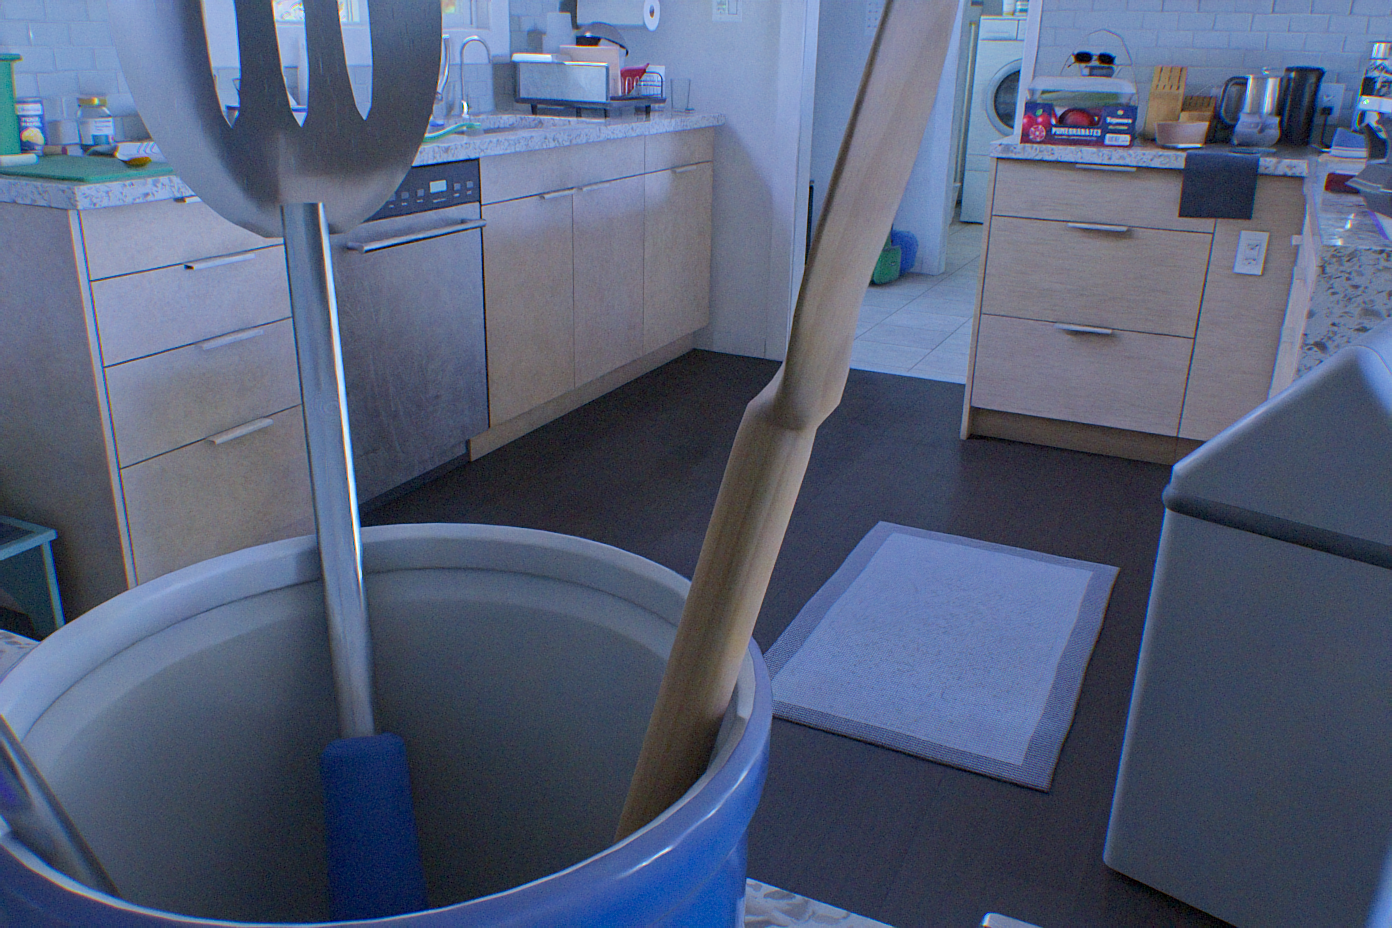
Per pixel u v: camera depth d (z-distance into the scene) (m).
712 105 4.372
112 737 0.219
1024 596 2.661
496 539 0.258
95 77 2.707
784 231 4.386
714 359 4.560
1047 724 2.163
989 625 2.525
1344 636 1.466
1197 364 3.346
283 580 0.250
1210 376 3.341
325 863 0.274
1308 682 1.510
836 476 3.374
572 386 3.736
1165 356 3.376
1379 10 3.402
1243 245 3.196
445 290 3.051
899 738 2.108
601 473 3.352
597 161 3.637
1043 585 2.717
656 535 2.947
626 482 3.290
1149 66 3.703
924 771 2.022
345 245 2.684
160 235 2.225
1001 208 3.446
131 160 2.235
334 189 0.252
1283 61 3.543
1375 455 1.392
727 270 4.552
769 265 4.455
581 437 3.646
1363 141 3.080
